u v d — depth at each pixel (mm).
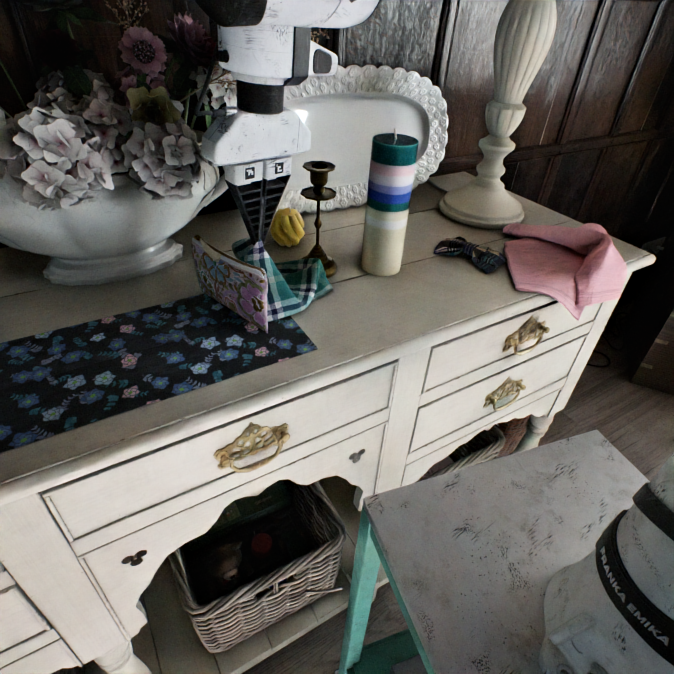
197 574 1092
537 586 492
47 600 533
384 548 520
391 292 687
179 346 561
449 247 792
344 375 553
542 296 706
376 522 542
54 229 573
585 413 1716
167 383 510
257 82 470
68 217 562
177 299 645
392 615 1131
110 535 528
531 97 1255
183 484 546
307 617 1038
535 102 1273
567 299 720
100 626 615
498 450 1192
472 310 659
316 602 1063
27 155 451
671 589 333
